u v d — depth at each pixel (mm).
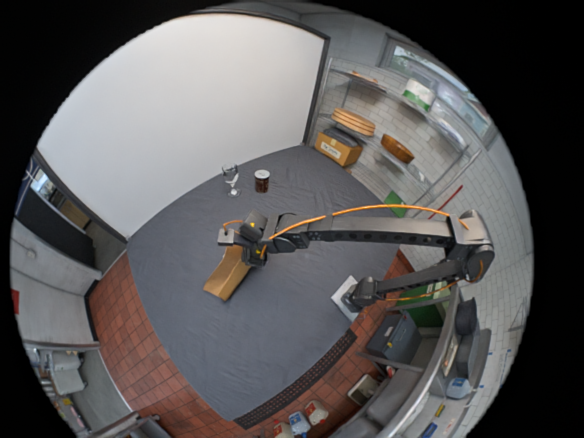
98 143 156
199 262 610
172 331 494
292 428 681
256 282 597
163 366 941
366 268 651
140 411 613
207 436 670
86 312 846
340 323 554
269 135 783
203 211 707
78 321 627
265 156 917
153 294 539
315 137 1404
